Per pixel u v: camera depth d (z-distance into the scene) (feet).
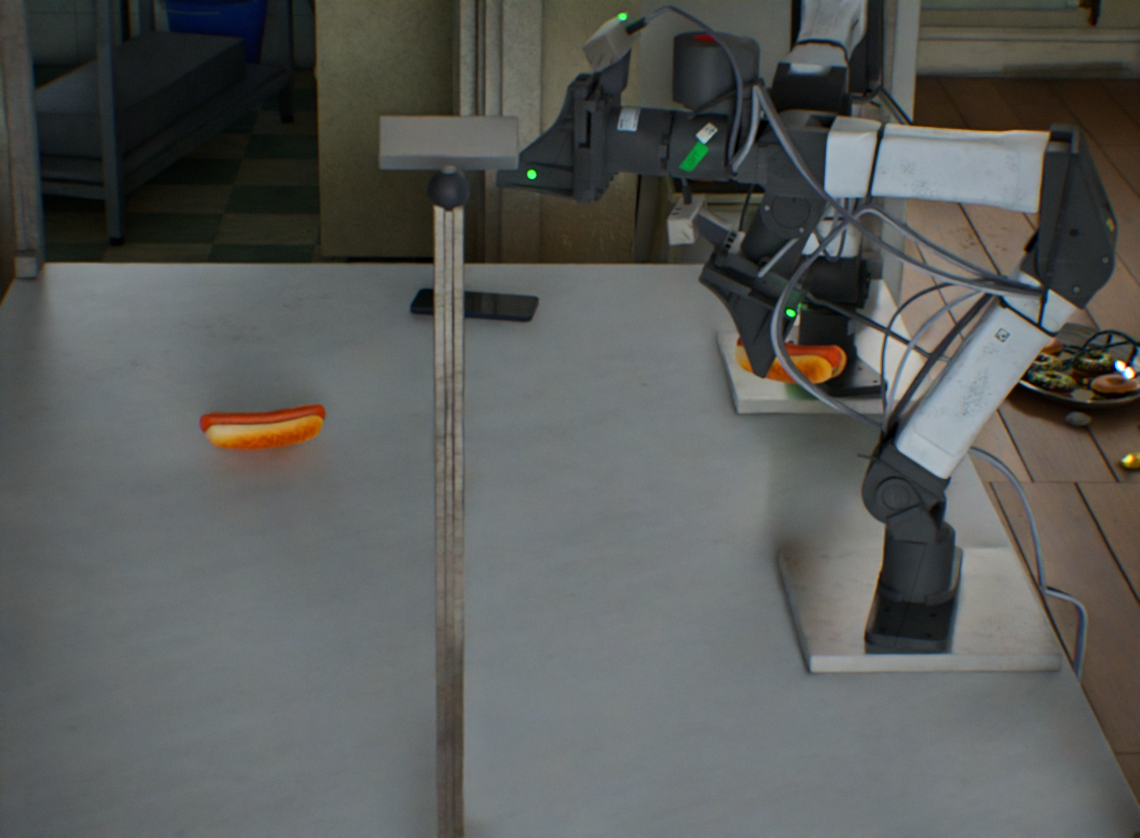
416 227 17.369
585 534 7.811
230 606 7.297
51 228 18.540
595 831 6.178
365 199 17.282
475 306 9.691
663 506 8.022
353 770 6.433
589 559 7.641
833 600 7.279
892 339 9.349
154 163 18.619
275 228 18.641
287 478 8.175
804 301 8.844
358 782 6.377
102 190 18.038
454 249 5.314
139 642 7.075
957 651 6.993
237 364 9.137
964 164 6.717
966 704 6.824
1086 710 6.805
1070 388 15.654
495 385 8.989
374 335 9.450
